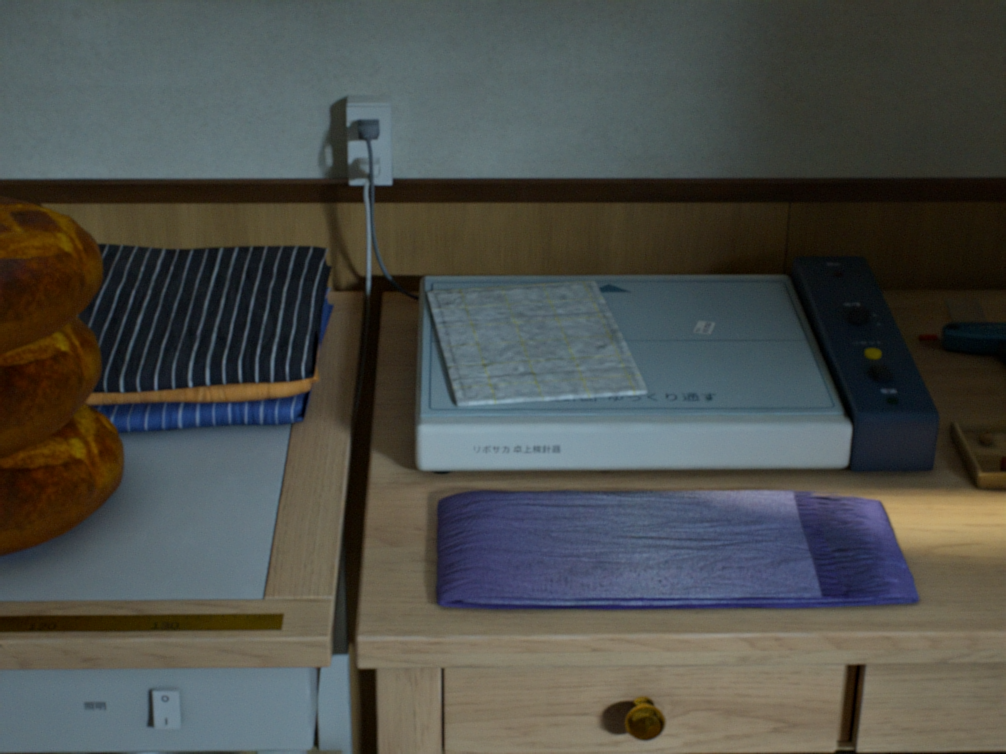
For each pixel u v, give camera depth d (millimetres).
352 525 2302
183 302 1944
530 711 1578
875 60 2057
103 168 2088
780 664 1538
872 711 1588
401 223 2127
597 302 1965
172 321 1901
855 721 1607
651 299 1984
